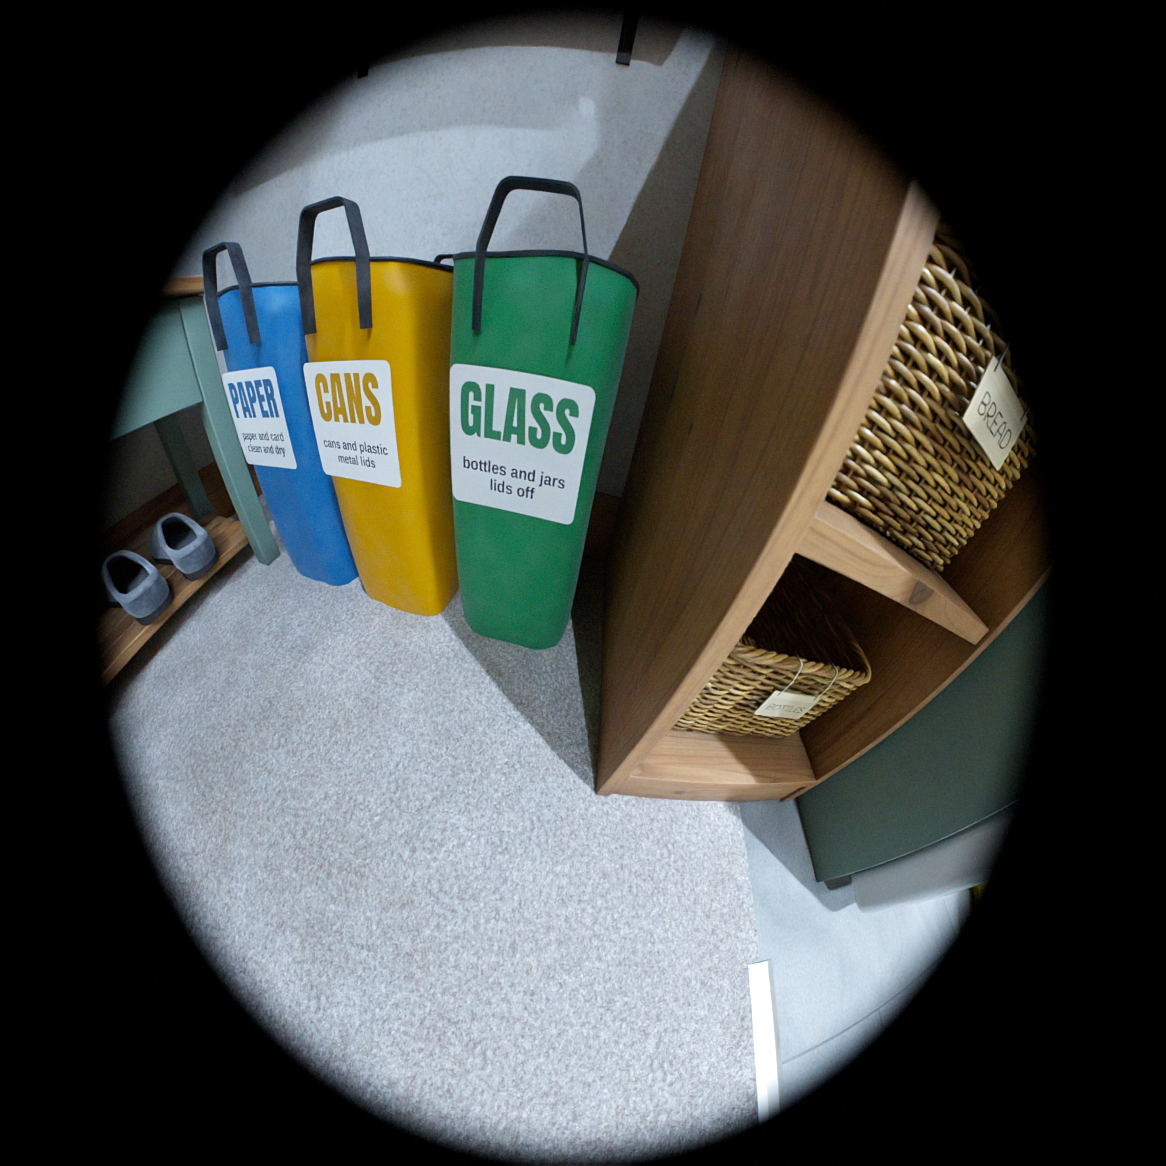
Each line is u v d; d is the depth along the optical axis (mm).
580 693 404
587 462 278
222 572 359
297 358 228
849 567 108
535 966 180
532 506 295
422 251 326
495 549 335
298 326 211
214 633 282
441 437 318
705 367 191
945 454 93
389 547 352
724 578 136
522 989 164
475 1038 127
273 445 265
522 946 190
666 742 292
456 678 377
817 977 162
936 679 154
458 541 344
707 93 164
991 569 111
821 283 68
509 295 186
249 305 160
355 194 253
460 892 212
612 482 549
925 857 135
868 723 222
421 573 381
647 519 316
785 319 93
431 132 214
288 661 310
